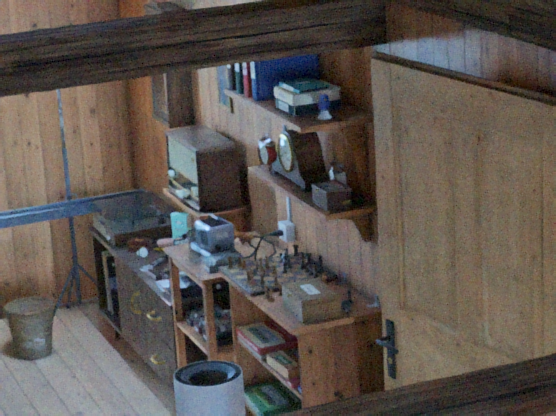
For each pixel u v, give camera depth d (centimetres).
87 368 822.9
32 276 902.5
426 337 535.1
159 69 536.1
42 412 771.8
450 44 520.9
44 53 520.0
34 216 851.6
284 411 655.7
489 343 505.2
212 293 672.2
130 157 907.3
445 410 220.4
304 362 600.4
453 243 511.8
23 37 525.6
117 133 900.7
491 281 496.3
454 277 515.1
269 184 637.3
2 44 514.0
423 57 541.0
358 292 628.1
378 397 226.4
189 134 742.9
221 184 723.7
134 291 783.0
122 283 802.7
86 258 912.2
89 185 902.0
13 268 897.0
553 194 459.9
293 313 607.5
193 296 733.1
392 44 562.3
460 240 506.3
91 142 896.2
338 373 607.2
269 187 703.6
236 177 725.7
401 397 225.9
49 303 845.9
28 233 895.3
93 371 818.6
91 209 862.9
